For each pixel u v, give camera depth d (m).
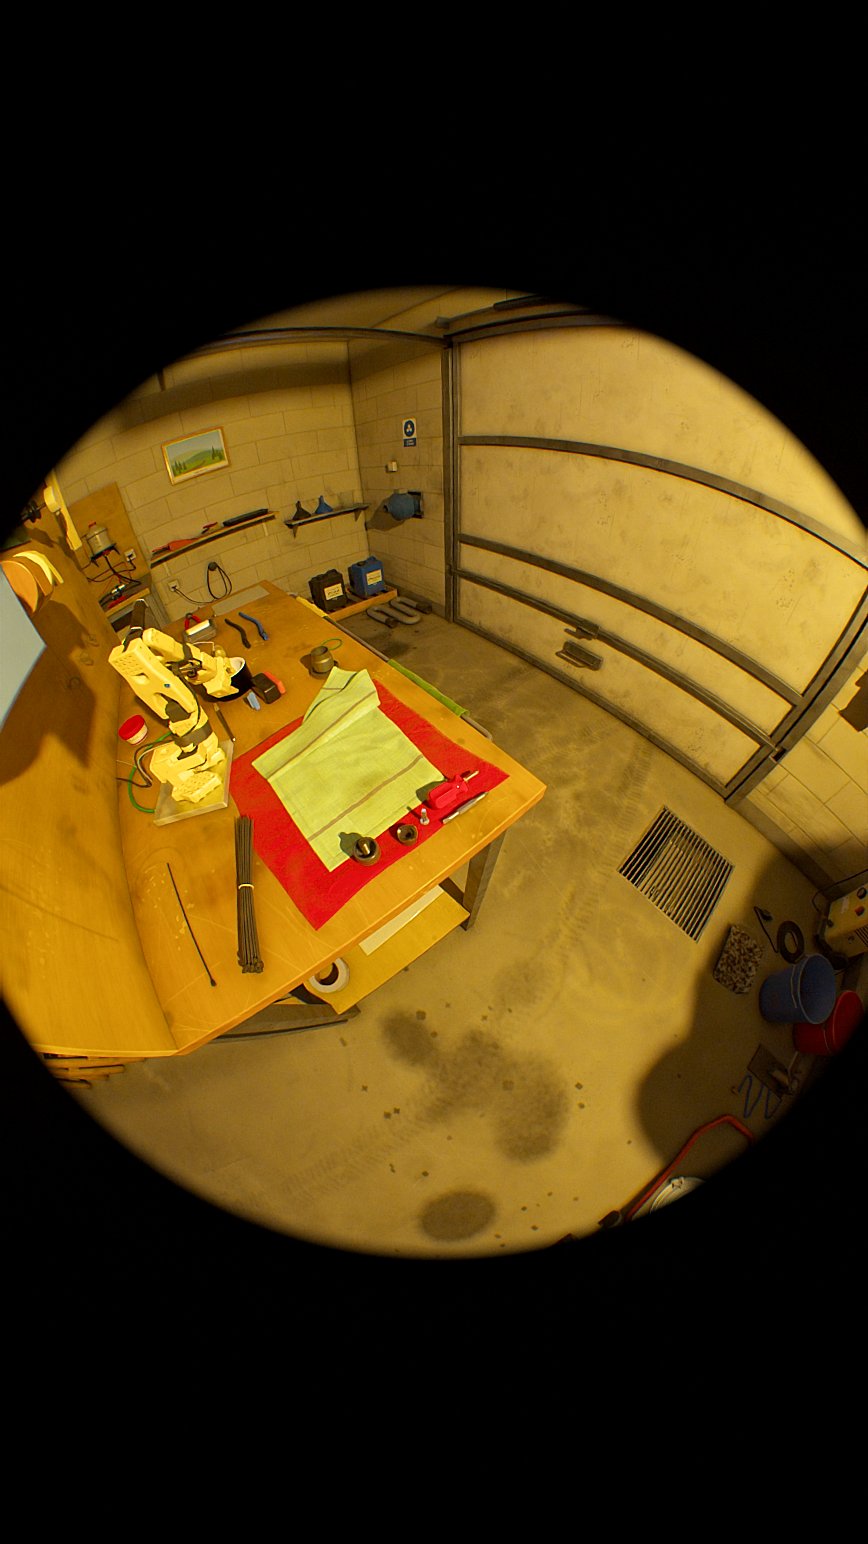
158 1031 0.237
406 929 0.917
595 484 1.137
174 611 2.014
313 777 0.484
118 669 0.293
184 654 0.382
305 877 0.391
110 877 0.333
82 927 0.227
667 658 1.403
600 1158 0.593
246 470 1.660
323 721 0.542
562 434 1.058
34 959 0.138
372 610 2.617
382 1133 0.710
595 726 1.801
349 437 1.909
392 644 2.356
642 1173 0.514
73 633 0.475
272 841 0.421
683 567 1.085
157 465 1.216
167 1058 0.775
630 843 1.352
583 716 1.852
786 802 1.131
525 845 1.374
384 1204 0.525
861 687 0.643
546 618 1.874
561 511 1.362
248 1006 0.290
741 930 1.039
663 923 1.119
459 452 1.503
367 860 0.376
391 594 2.806
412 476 1.858
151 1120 0.581
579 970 1.047
